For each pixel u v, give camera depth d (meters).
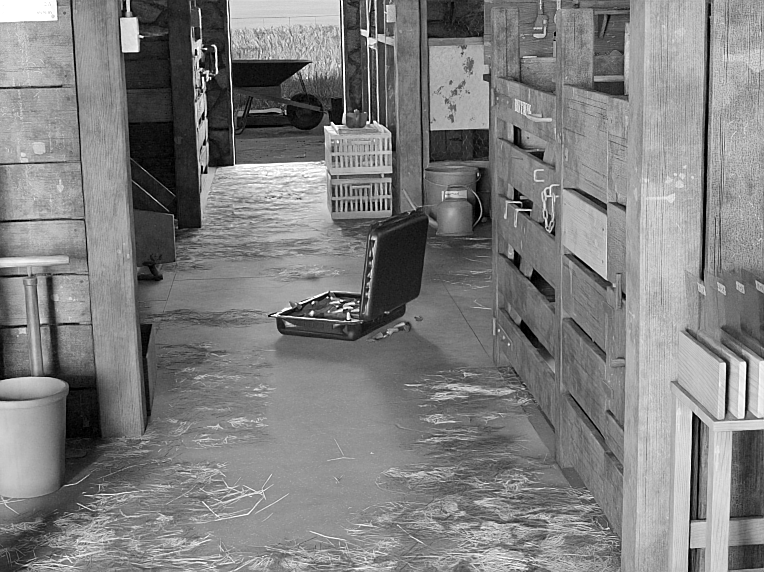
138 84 8.096
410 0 8.084
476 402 4.596
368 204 8.974
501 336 4.870
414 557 3.335
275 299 6.254
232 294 6.383
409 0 8.083
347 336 5.430
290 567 3.282
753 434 2.986
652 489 3.010
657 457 2.995
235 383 4.894
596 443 3.476
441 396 4.675
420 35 8.196
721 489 2.679
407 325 5.634
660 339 2.942
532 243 4.242
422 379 4.888
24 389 3.948
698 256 2.911
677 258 2.908
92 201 4.151
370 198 8.483
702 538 2.993
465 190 7.973
